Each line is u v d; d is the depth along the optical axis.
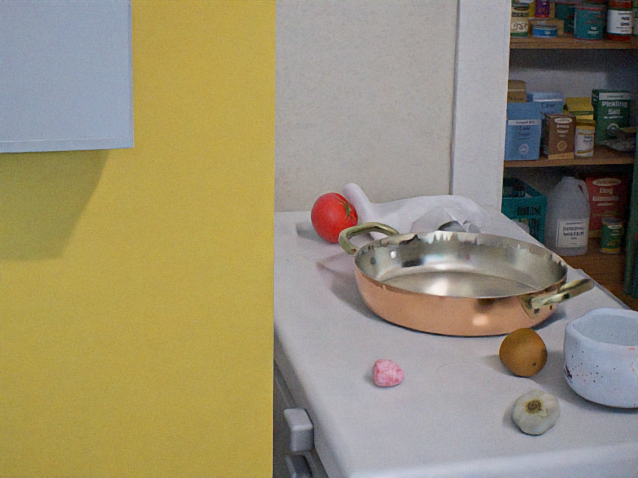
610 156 4.104
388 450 1.172
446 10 2.086
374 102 2.107
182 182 0.980
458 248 1.698
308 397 1.315
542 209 4.087
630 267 4.097
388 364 1.310
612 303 1.581
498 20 2.088
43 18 0.824
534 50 4.236
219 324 1.019
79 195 0.968
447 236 1.697
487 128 2.138
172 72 0.955
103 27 0.833
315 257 1.770
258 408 1.046
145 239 0.988
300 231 1.898
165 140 0.969
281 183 2.117
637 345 1.218
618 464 1.171
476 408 1.265
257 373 1.037
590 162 4.063
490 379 1.340
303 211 2.011
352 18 2.061
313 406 1.290
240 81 0.966
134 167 0.970
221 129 0.974
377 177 2.145
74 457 1.028
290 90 2.076
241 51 0.960
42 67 0.833
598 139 4.288
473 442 1.188
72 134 0.850
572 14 4.110
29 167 0.955
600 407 1.264
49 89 0.838
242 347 1.028
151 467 1.043
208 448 1.048
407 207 1.843
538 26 3.937
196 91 0.962
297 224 1.936
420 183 2.163
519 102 4.024
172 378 1.024
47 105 0.841
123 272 0.992
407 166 2.150
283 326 1.501
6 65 0.828
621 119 4.283
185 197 0.984
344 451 1.174
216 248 1.000
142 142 0.966
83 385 1.012
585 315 1.308
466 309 1.436
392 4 2.066
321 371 1.362
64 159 0.958
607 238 4.184
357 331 1.483
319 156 2.116
